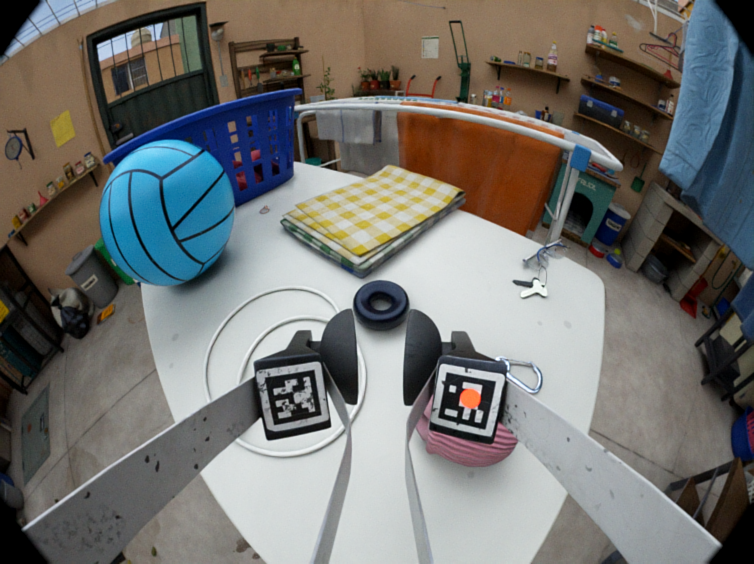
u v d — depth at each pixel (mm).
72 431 452
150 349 972
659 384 679
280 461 156
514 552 87
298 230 370
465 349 66
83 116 611
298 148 2472
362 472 153
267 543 100
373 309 252
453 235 382
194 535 383
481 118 370
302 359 61
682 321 922
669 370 710
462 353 63
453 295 288
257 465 150
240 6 1024
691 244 916
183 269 246
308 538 109
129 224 169
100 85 620
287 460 157
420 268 325
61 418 460
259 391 53
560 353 218
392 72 2302
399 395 203
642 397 671
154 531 322
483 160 467
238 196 479
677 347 792
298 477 147
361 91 2611
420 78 2162
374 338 248
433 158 546
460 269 322
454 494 135
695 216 709
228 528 449
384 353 235
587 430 151
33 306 582
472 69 1758
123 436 585
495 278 308
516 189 446
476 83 1838
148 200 177
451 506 128
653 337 901
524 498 121
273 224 423
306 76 1883
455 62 1807
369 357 232
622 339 944
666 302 1084
